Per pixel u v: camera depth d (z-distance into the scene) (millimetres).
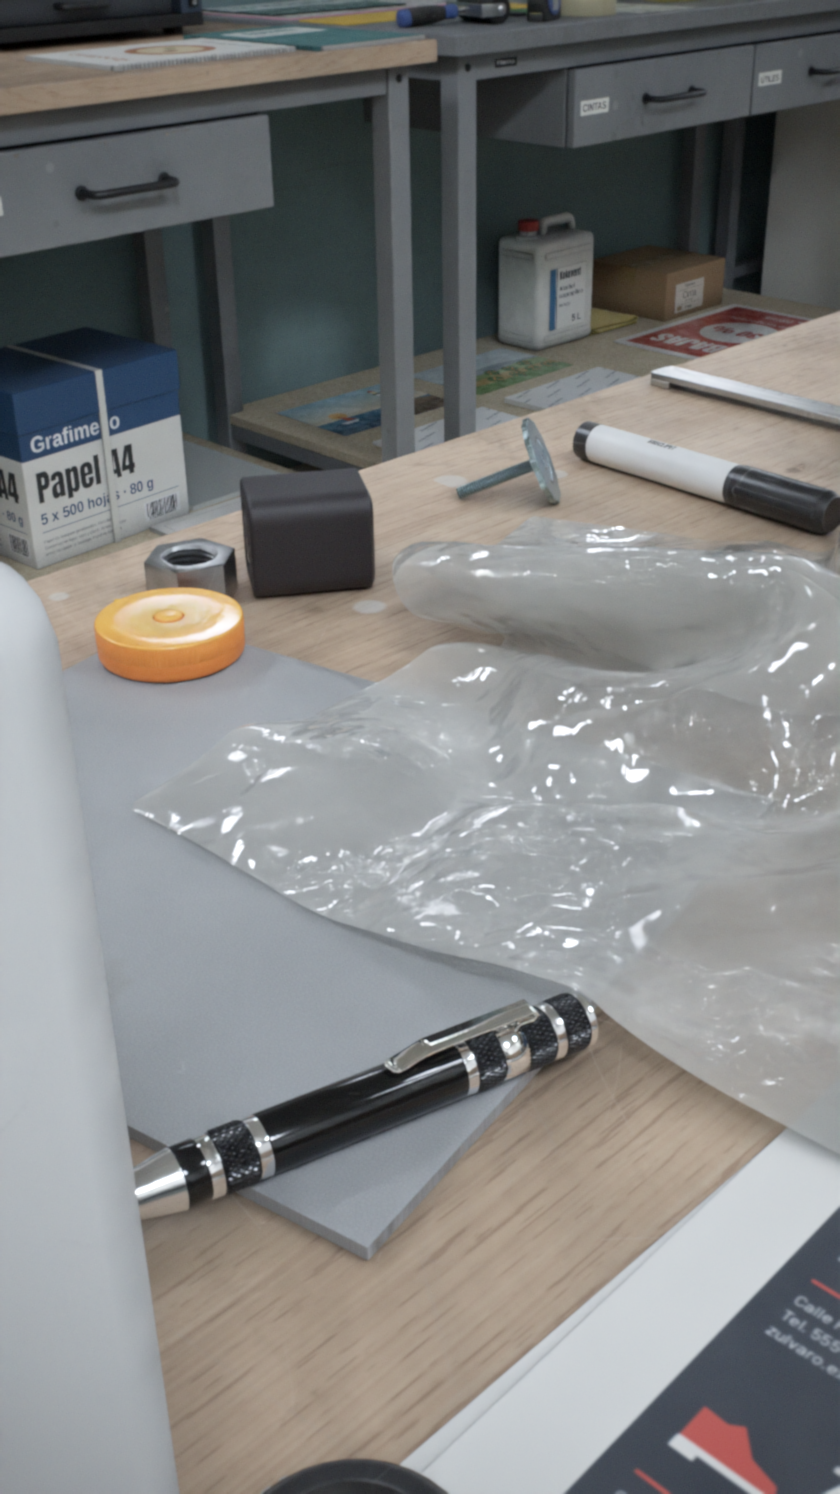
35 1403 119
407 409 2530
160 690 514
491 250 3576
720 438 741
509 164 3524
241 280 3115
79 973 108
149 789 459
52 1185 112
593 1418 270
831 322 923
